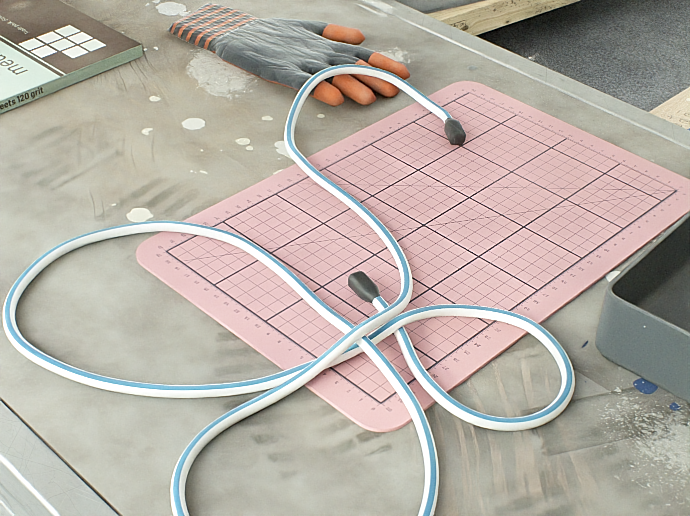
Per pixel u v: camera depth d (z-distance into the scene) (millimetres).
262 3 1076
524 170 848
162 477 605
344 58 948
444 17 3224
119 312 712
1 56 954
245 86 947
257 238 772
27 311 711
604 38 3671
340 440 629
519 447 628
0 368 669
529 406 654
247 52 961
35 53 960
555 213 804
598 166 854
